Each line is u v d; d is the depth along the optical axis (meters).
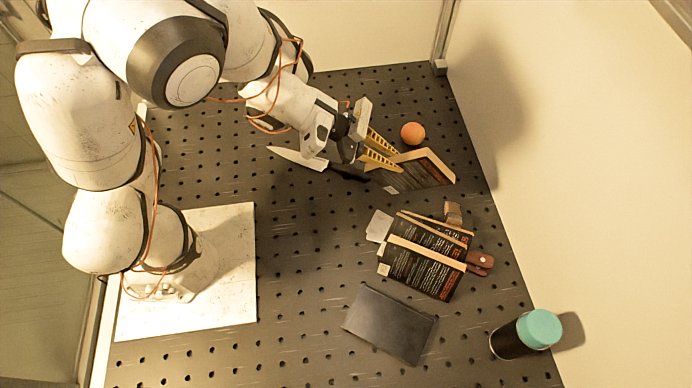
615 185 0.589
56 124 0.403
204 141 1.128
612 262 0.616
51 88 0.379
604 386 0.673
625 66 0.543
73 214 0.570
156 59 0.364
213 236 0.967
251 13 0.494
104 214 0.569
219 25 0.424
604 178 0.610
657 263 0.531
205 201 1.028
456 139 1.118
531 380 0.804
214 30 0.415
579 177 0.669
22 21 1.403
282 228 0.985
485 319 0.866
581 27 0.619
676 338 0.516
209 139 1.131
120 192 0.594
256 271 0.930
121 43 0.369
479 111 1.035
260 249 0.958
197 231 0.975
